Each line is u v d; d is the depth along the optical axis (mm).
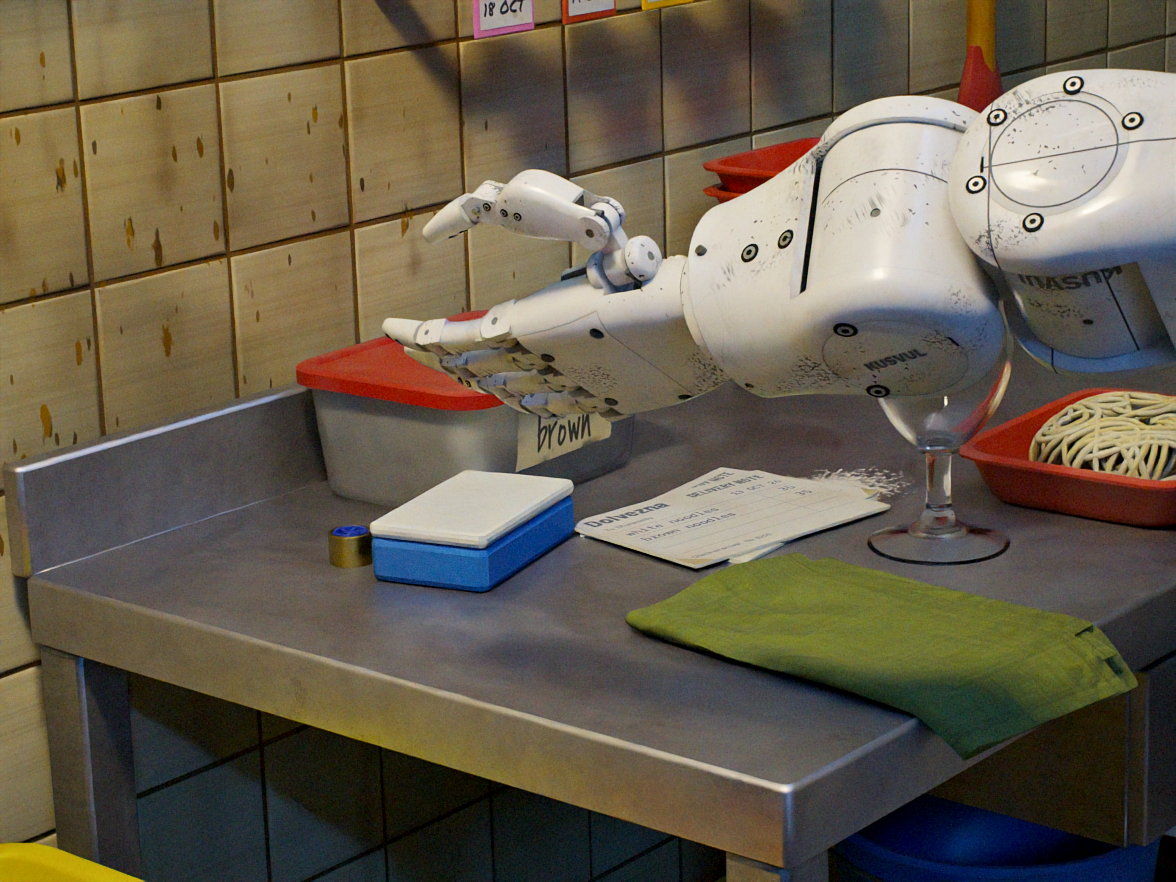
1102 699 1263
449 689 1257
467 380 1181
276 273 1583
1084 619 1323
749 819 1147
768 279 1028
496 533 1392
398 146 1645
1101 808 1403
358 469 1592
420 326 1167
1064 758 1411
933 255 991
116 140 1476
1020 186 965
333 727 1307
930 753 1213
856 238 1000
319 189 1600
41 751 1497
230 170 1544
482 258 1719
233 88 1537
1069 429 1505
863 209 1006
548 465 1543
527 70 1726
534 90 1734
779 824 1137
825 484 1555
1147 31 2334
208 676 1361
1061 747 1411
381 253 1648
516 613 1359
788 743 1179
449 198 1687
